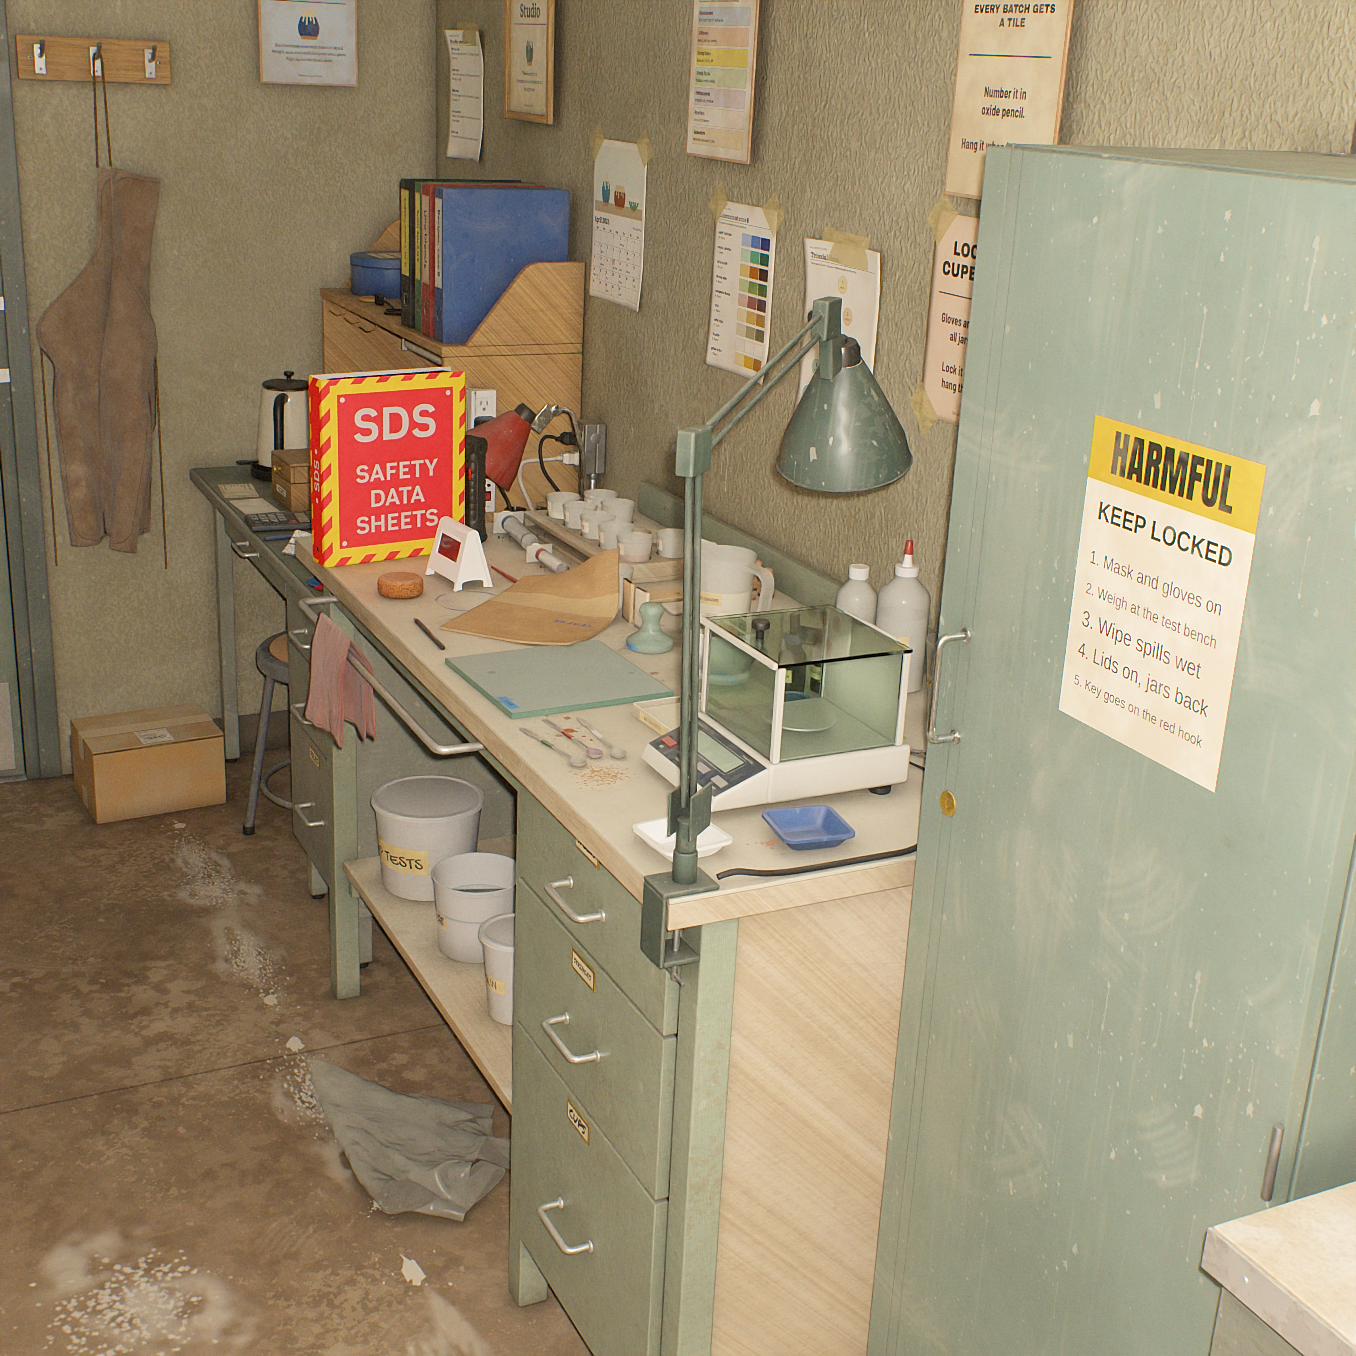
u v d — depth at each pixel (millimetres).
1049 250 1598
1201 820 1497
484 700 2351
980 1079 1839
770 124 2803
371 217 4208
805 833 1990
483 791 3443
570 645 2561
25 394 3974
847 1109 2054
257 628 4404
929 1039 1920
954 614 1793
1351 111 1773
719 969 1888
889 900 1981
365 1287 2579
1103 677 1593
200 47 3921
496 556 3022
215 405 4184
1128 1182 1637
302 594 3321
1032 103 2180
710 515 3118
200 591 4310
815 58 2663
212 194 4031
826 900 1912
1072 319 1580
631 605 2691
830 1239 2109
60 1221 2690
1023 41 2184
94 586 4192
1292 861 1408
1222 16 1915
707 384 3090
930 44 2398
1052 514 1634
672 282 3171
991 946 1796
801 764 2034
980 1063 1836
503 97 3803
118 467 4003
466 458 3020
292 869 3868
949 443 2456
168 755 4076
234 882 3795
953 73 2358
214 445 4213
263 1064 3127
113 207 3880
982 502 1730
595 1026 2125
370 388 2857
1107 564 1571
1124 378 1526
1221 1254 1363
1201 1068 1530
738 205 2921
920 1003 1929
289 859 3914
